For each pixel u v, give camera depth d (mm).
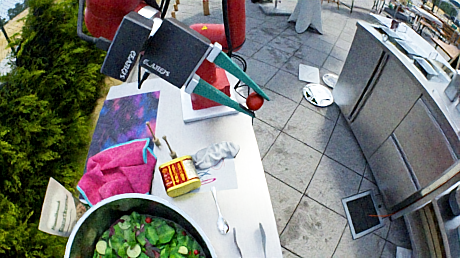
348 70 1469
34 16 919
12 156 687
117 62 177
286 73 2128
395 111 1013
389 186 1099
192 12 3379
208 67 605
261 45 2503
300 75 2085
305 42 2597
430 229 799
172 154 586
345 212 1216
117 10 183
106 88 2059
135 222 409
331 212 1224
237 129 670
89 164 542
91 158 557
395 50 937
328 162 1464
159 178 568
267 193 536
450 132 570
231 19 422
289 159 1495
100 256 363
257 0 3623
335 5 4044
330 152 1516
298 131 1651
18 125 803
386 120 1113
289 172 1430
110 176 563
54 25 1106
